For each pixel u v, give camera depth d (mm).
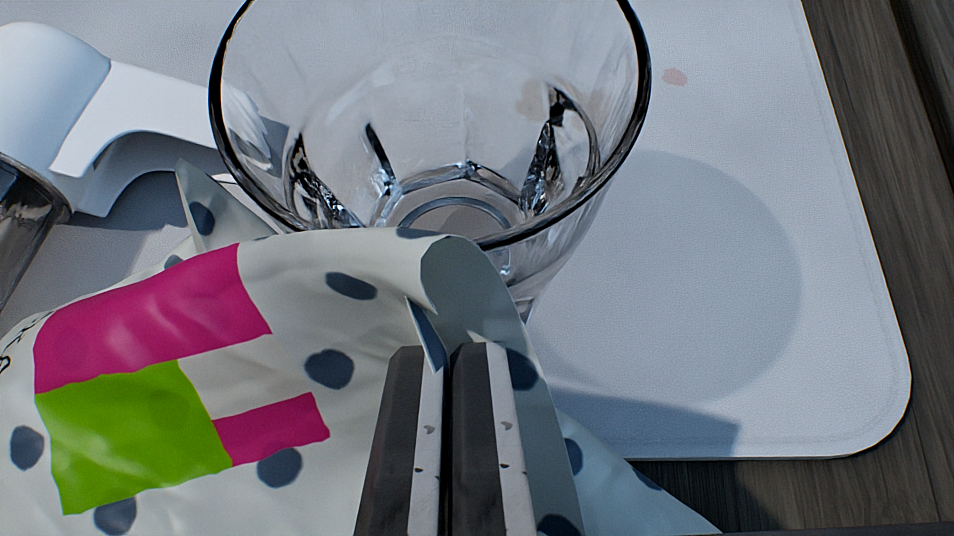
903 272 209
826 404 187
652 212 217
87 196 218
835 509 179
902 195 221
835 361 193
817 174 221
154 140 231
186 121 212
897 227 216
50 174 198
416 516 73
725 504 181
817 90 236
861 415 185
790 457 182
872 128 233
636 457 183
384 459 84
